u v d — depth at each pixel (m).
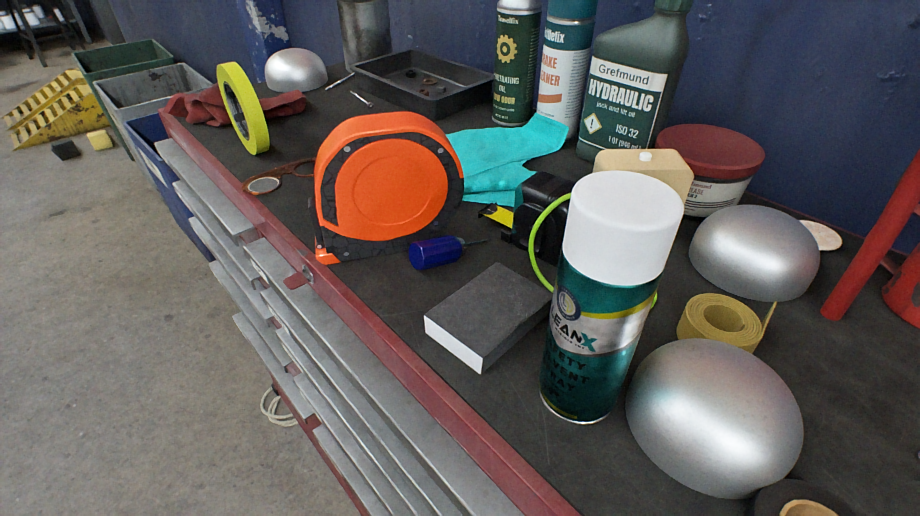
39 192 2.563
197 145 0.737
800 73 0.566
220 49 2.176
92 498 1.326
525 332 0.428
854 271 0.415
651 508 0.316
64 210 2.428
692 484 0.321
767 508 0.299
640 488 0.327
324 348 0.502
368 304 0.464
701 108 0.670
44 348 1.737
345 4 0.885
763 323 0.421
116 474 1.377
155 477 1.369
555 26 0.628
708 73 0.643
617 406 0.375
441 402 0.391
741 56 0.605
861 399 0.378
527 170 0.639
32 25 4.370
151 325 1.819
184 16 2.383
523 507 0.355
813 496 0.304
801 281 0.446
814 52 0.548
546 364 0.351
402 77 0.936
